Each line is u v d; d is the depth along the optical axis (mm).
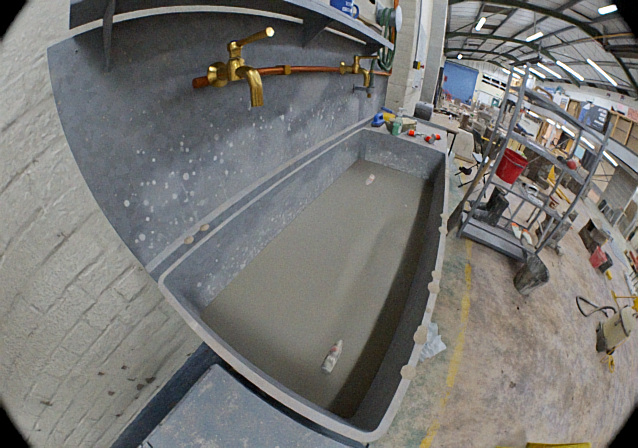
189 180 391
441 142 1078
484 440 441
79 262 204
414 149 1032
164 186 340
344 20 379
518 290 1176
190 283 441
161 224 361
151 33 165
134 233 305
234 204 512
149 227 335
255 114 477
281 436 327
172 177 350
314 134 771
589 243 1394
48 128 95
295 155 719
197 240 439
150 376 398
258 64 400
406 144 1040
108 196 235
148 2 107
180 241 403
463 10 3815
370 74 813
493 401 620
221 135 418
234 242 549
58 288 157
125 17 109
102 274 256
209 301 526
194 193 416
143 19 134
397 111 1483
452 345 965
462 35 6301
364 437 179
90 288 230
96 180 204
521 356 780
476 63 12983
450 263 1447
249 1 234
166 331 450
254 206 571
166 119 285
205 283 491
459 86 15687
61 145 129
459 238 1651
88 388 177
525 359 751
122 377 295
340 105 853
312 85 620
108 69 139
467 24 5151
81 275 209
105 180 221
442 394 747
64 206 162
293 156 711
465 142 2969
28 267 94
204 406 357
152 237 348
